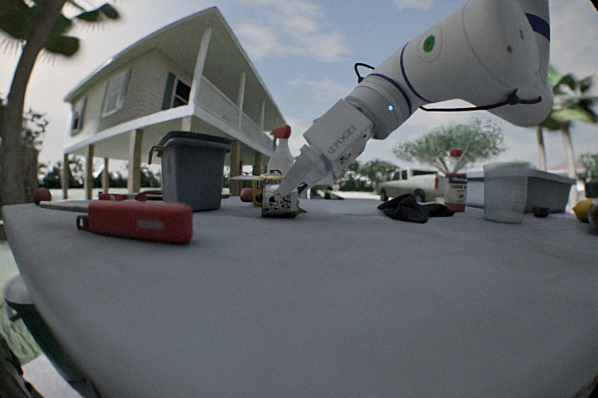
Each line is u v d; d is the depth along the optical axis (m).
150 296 0.059
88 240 0.101
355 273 0.096
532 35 0.052
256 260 0.113
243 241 0.152
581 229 0.093
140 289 0.062
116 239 0.117
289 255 0.124
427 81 0.161
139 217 0.119
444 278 0.078
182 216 0.124
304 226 0.222
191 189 0.290
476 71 0.099
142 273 0.076
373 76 0.223
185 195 0.282
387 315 0.057
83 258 0.072
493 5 0.050
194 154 0.283
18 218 0.099
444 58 0.119
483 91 0.115
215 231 0.179
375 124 0.235
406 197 0.290
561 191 0.246
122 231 0.118
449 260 0.100
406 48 0.169
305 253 0.129
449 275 0.080
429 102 0.201
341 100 0.214
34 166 1.828
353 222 0.251
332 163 0.223
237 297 0.070
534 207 0.239
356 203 0.585
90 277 0.057
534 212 0.238
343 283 0.085
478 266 0.083
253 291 0.076
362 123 0.206
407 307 0.060
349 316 0.059
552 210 0.267
